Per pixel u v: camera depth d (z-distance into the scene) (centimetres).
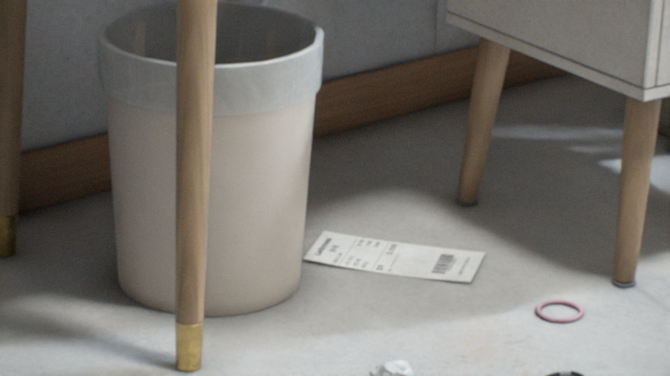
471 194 206.3
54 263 189.5
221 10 187.3
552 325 179.6
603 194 211.3
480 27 196.4
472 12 197.1
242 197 174.6
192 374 168.1
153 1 205.2
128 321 177.7
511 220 203.5
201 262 165.4
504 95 242.3
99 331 175.6
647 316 182.0
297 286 185.4
